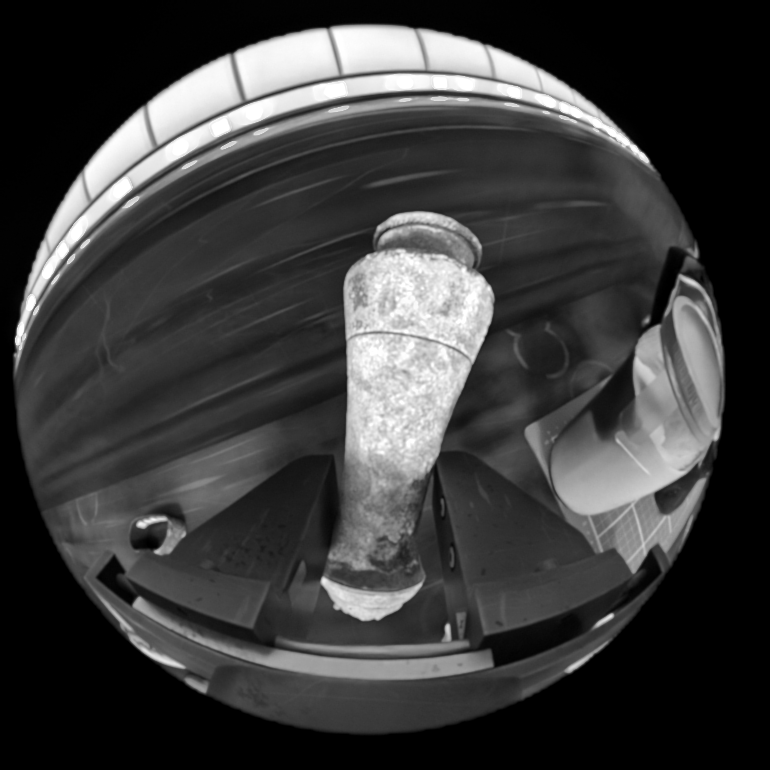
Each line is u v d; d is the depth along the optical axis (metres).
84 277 0.089
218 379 0.203
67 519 0.233
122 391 0.169
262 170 0.106
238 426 0.260
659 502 0.166
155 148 0.075
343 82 0.084
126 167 0.080
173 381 0.186
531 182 0.151
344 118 0.089
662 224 0.219
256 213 0.123
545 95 0.091
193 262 0.129
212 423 0.242
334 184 0.125
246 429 0.268
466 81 0.087
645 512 0.173
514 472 0.225
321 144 0.097
